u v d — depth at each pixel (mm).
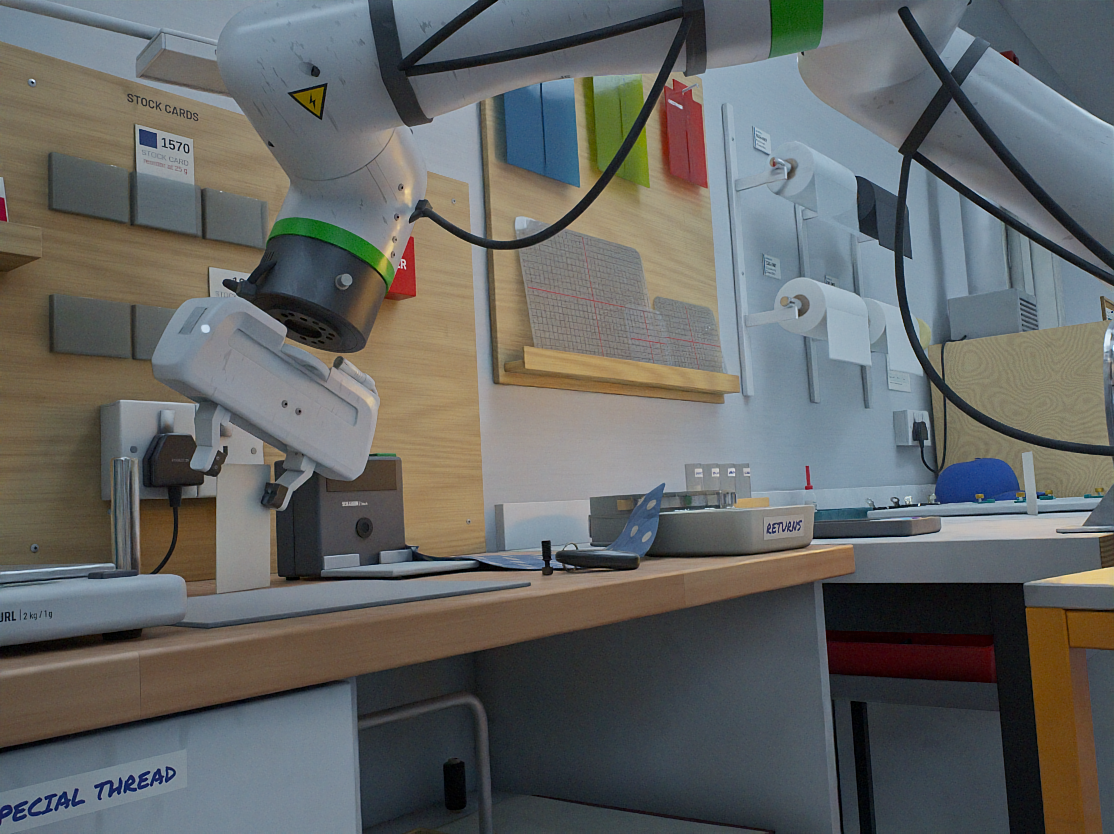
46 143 893
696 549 920
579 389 1503
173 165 986
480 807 874
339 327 804
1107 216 799
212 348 726
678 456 1721
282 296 777
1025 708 927
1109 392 889
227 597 673
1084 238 644
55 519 867
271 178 1078
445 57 695
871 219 2159
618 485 1579
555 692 1178
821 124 2338
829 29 686
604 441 1562
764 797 1010
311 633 488
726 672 1042
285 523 892
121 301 933
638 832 998
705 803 1051
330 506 876
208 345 722
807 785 983
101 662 408
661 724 1087
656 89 671
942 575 968
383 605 581
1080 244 826
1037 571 916
